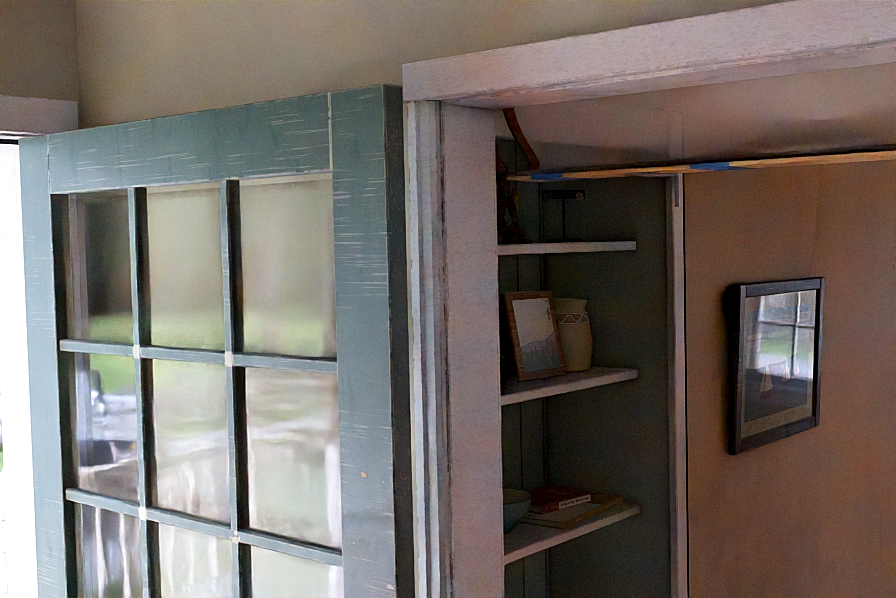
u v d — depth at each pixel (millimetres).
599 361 2596
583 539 2653
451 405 1701
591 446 2624
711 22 1360
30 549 2360
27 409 2313
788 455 2894
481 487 1760
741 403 2616
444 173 1681
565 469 2676
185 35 2075
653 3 1437
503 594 1818
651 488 2524
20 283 2304
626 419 2557
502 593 1806
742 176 2667
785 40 1301
